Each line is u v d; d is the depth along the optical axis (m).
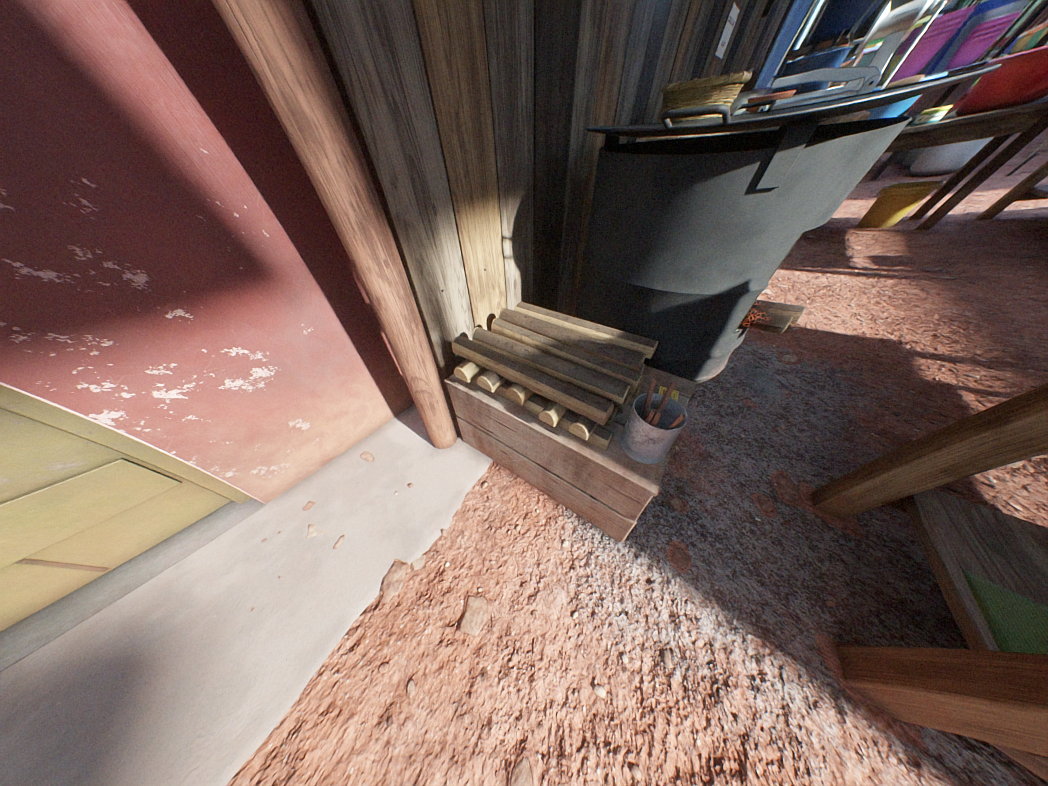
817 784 0.514
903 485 0.673
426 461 0.899
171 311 0.551
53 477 0.599
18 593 0.645
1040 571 0.599
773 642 0.614
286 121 0.399
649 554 0.713
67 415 0.562
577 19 0.748
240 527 0.765
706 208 0.577
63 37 0.443
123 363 0.541
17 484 0.581
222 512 0.793
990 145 2.494
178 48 0.490
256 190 0.572
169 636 0.630
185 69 0.497
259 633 0.619
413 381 0.710
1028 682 0.427
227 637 0.620
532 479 0.814
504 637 0.599
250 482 0.754
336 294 0.727
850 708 0.570
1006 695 0.436
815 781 0.516
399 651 0.589
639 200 0.629
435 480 0.851
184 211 0.525
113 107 0.469
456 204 0.634
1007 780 0.550
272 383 0.697
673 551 0.717
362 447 0.939
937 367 1.274
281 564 0.701
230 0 0.349
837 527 0.783
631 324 0.796
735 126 0.486
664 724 0.533
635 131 0.551
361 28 0.433
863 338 1.445
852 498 0.744
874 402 1.127
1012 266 1.934
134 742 0.550
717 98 0.989
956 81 0.482
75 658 0.626
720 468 0.897
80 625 0.658
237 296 0.599
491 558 0.700
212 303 0.580
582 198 1.076
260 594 0.663
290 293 0.657
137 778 0.528
